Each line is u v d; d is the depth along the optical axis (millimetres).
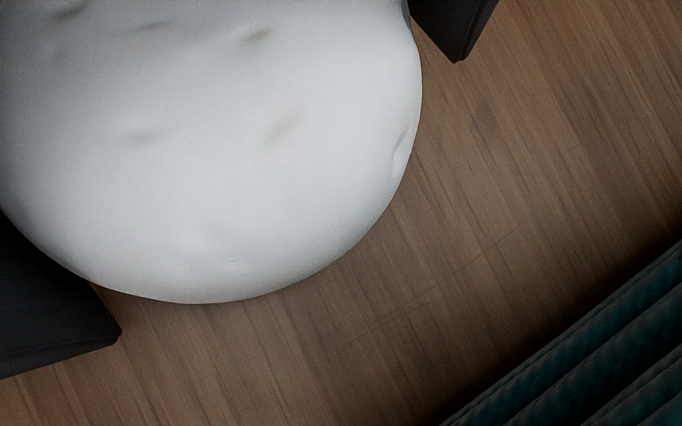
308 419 115
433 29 104
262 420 114
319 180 83
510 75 130
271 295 117
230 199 80
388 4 88
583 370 94
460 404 120
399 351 119
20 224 84
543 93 130
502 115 128
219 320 115
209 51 78
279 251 86
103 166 76
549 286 125
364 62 84
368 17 85
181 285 86
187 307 115
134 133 77
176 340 114
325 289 119
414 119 94
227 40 78
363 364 118
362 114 84
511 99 129
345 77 83
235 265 85
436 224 124
